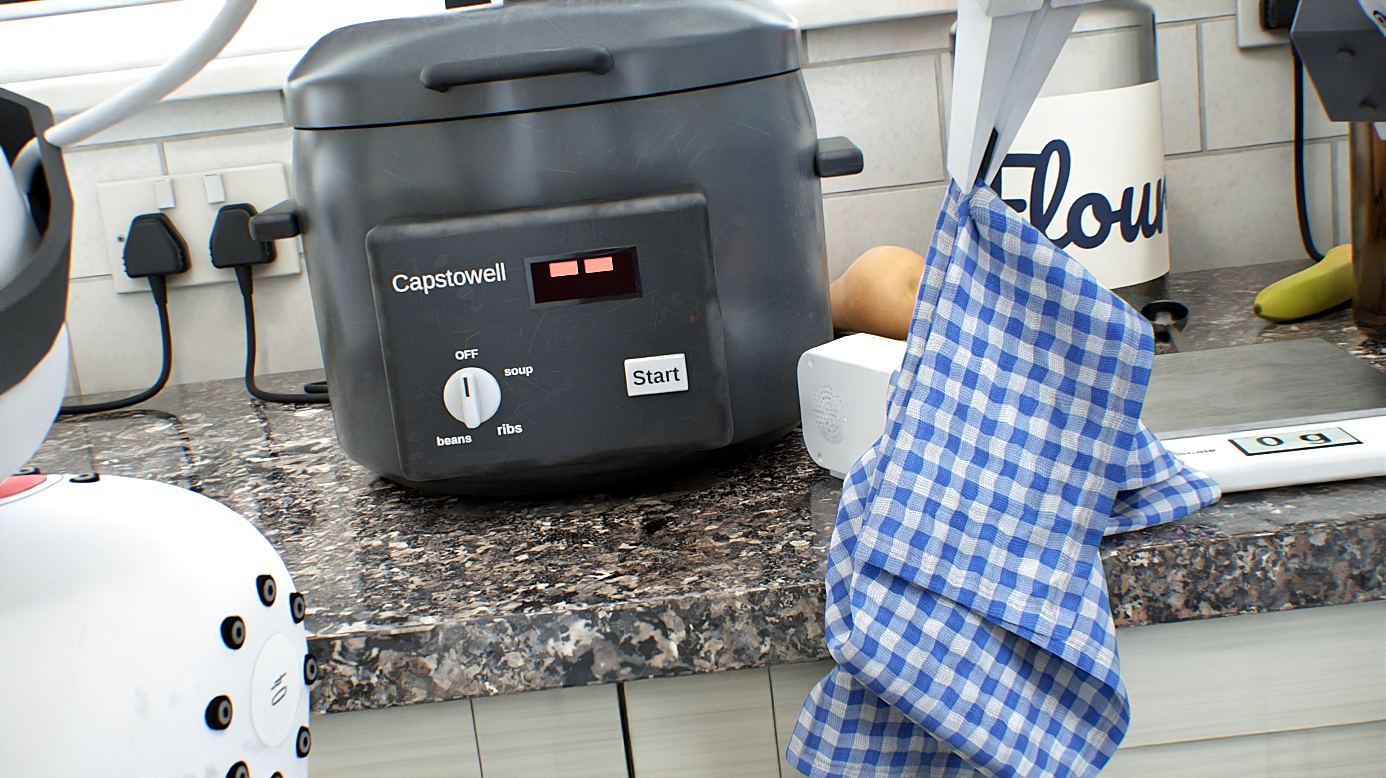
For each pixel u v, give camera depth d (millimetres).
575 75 835
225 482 1025
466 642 746
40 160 327
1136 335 704
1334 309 1146
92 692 324
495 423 847
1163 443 829
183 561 343
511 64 794
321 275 923
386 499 948
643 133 849
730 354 891
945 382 716
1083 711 750
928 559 713
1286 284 1115
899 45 1291
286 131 1302
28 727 321
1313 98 1303
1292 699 788
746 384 901
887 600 716
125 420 1234
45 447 1176
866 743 750
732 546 800
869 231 1324
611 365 841
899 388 735
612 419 847
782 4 1258
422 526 889
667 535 828
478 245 827
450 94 838
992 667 726
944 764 770
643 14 857
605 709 786
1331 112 674
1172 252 1330
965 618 721
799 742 758
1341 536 739
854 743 749
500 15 851
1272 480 785
